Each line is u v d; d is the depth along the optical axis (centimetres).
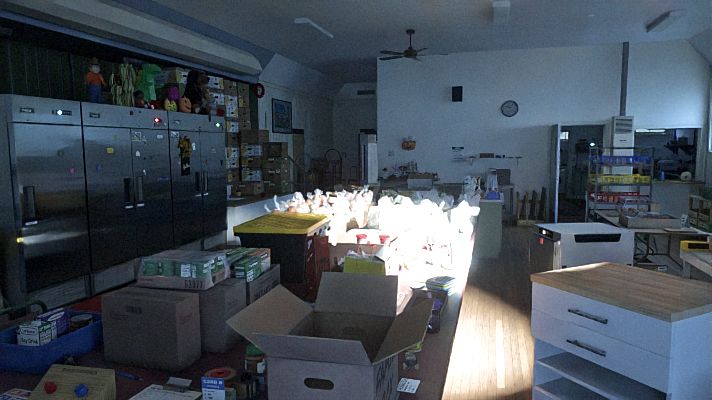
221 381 157.0
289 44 997.9
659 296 234.8
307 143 1410.0
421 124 1140.4
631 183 689.2
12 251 444.4
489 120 1100.5
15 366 196.4
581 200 1510.4
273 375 138.9
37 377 192.8
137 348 200.2
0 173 438.6
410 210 397.6
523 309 508.4
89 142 510.1
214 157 738.8
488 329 453.8
